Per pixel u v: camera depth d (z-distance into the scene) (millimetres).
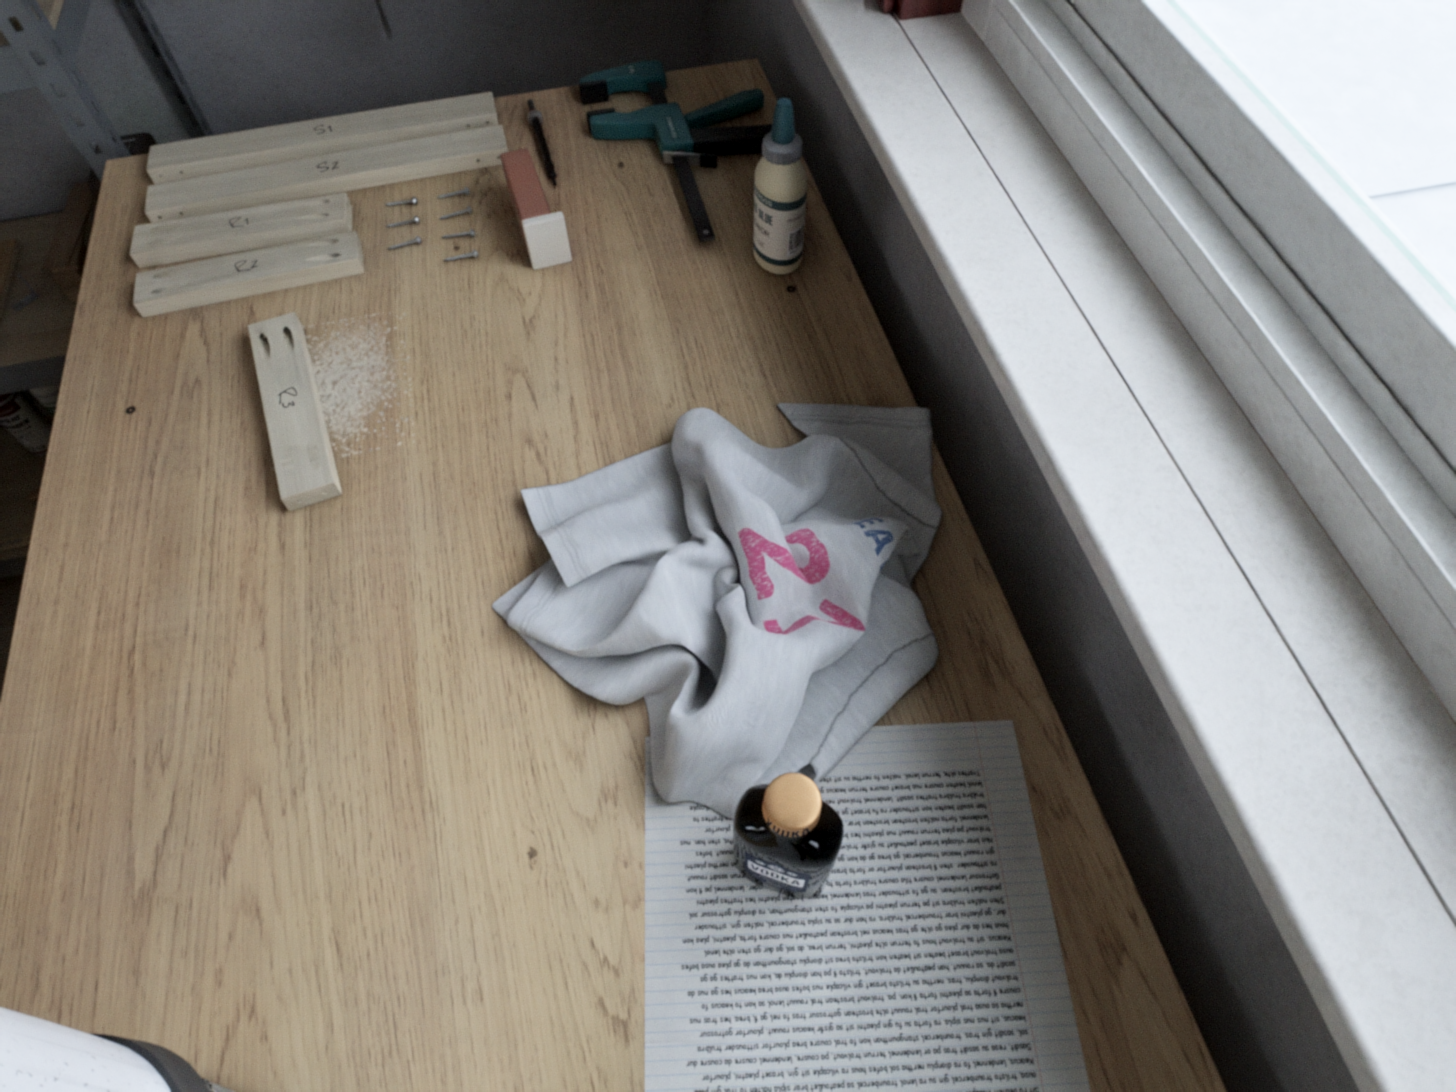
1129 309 594
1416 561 446
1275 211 548
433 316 892
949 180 664
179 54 1365
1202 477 523
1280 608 478
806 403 827
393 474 792
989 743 658
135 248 923
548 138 1039
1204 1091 542
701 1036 562
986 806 634
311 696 684
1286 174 533
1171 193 602
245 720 674
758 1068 552
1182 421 544
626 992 576
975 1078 548
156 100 1412
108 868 619
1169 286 590
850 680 666
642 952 588
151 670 697
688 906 602
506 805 639
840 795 640
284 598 728
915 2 767
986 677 685
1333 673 458
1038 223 639
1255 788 428
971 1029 562
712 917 598
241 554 751
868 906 601
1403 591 458
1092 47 681
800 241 888
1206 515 513
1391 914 397
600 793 643
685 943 590
